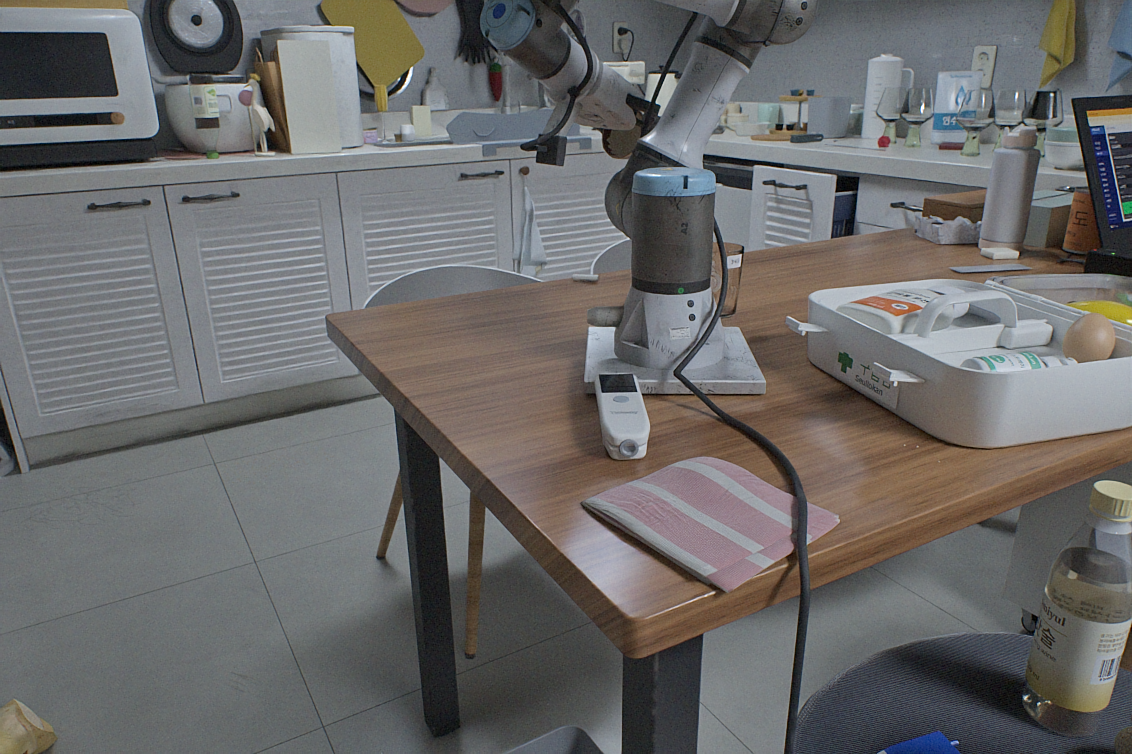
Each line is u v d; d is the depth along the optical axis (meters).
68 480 2.315
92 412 2.403
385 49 3.022
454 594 1.785
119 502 2.192
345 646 1.630
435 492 1.239
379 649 1.620
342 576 1.855
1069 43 2.290
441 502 1.250
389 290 1.792
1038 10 2.371
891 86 2.656
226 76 2.492
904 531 0.637
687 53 3.711
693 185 0.849
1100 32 2.243
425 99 3.142
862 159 2.285
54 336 2.298
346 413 2.736
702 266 0.888
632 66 3.209
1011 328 0.871
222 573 1.874
